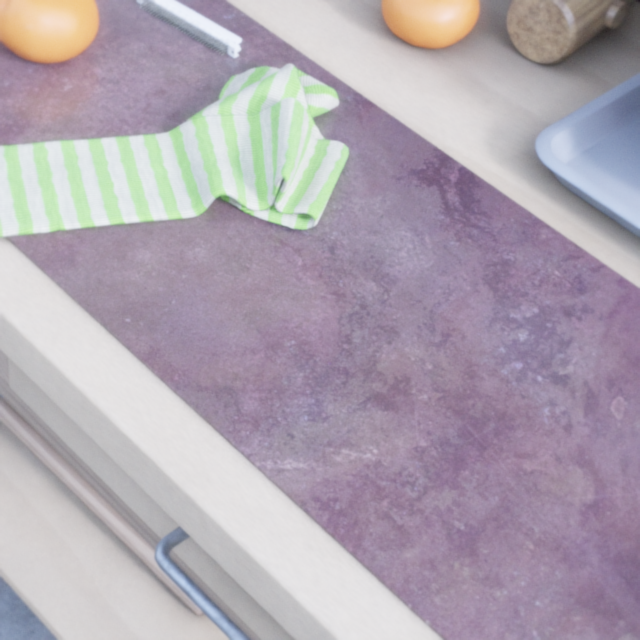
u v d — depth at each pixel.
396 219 0.805
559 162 0.835
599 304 0.774
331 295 0.750
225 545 0.640
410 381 0.711
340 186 0.820
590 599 0.626
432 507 0.653
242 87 0.873
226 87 0.873
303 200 0.788
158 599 1.282
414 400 0.702
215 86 0.878
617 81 0.948
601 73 0.953
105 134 0.827
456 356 0.729
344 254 0.776
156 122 0.842
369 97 0.896
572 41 0.919
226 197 0.794
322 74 0.903
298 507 0.646
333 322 0.735
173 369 0.695
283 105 0.817
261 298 0.741
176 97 0.864
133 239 0.762
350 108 0.880
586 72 0.952
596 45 0.979
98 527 1.332
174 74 0.881
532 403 0.711
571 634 0.611
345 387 0.702
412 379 0.712
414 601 0.613
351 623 0.603
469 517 0.651
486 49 0.956
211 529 0.643
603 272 0.794
